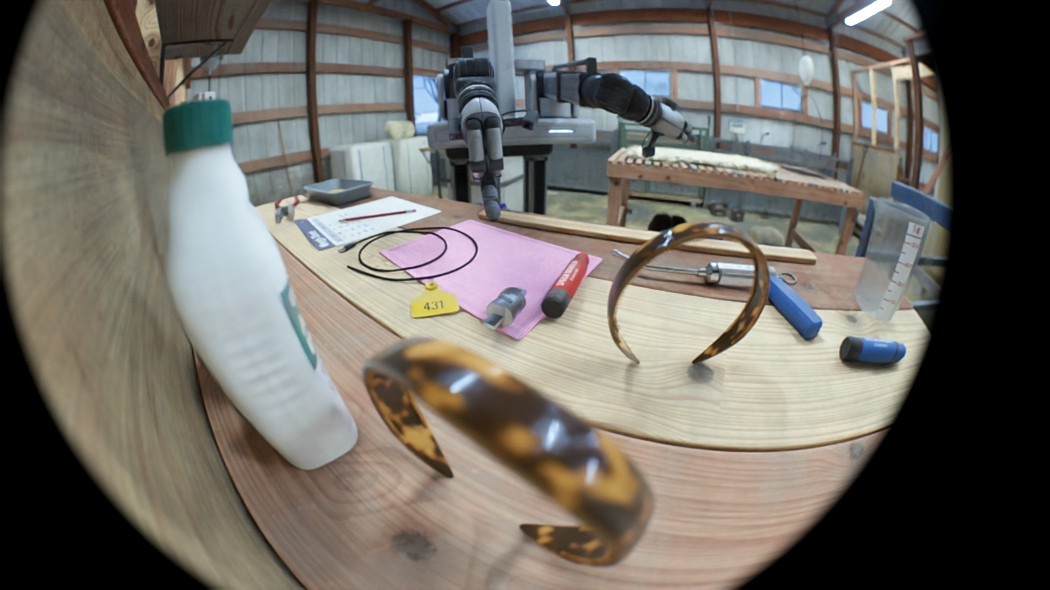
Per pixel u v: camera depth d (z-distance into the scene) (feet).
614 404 0.481
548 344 0.727
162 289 0.522
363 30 12.090
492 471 0.362
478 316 0.869
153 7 0.798
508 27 3.114
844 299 0.382
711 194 9.519
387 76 14.130
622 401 0.484
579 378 0.585
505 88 3.300
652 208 10.452
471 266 1.208
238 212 0.298
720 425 0.311
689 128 1.407
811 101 6.536
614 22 12.041
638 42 11.883
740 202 8.637
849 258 0.556
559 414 0.164
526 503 0.283
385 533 0.210
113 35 0.211
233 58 7.502
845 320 0.303
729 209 9.337
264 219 1.926
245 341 0.253
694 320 0.688
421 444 0.373
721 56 9.426
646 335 0.686
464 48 1.789
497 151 1.115
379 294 1.013
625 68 12.546
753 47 8.087
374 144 11.094
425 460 0.355
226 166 0.322
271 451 0.323
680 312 0.746
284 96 9.745
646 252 0.511
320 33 10.449
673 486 0.228
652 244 0.514
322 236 1.588
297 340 0.323
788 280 0.681
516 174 9.260
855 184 4.743
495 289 1.023
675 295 0.842
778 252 0.852
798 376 0.288
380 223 1.813
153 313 0.369
